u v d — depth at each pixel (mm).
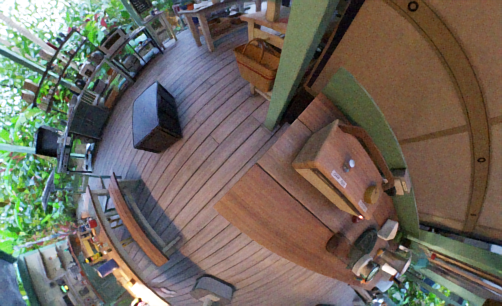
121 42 528
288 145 294
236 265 988
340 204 214
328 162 159
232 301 840
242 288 911
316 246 256
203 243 1028
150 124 762
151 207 1067
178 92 1256
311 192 280
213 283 804
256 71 601
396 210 247
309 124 302
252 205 277
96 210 354
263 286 920
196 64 1319
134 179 1013
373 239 217
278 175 286
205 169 1138
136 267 360
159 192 1098
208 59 1327
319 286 872
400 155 166
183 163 1144
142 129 758
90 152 974
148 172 1126
